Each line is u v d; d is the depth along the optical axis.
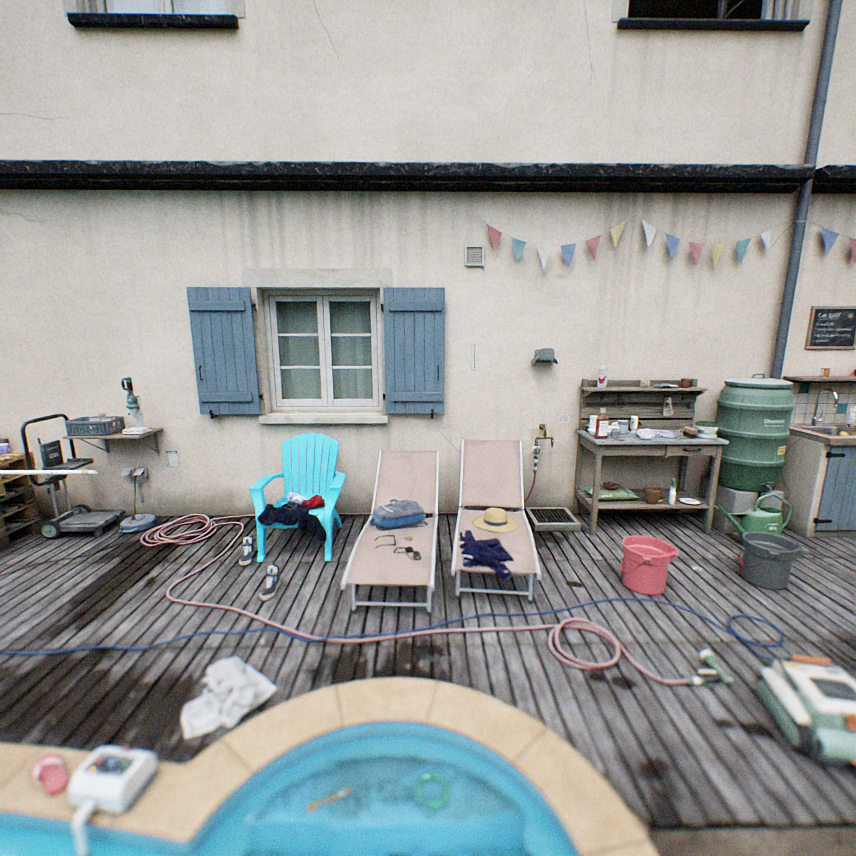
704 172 3.668
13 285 3.970
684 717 2.078
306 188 3.820
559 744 1.906
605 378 4.074
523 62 3.671
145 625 2.739
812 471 3.875
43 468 3.827
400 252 3.963
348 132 3.758
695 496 4.197
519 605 2.942
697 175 3.671
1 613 2.857
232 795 1.759
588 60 3.675
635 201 3.905
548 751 1.873
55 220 3.864
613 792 1.706
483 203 3.890
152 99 3.685
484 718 2.035
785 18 3.709
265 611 2.878
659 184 3.793
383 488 3.868
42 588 3.150
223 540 3.879
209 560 3.532
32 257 3.924
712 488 3.909
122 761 1.713
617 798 1.684
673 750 1.912
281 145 3.771
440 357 4.076
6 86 3.649
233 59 3.635
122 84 3.659
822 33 3.661
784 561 3.068
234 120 3.726
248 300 3.959
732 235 3.976
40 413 4.211
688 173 3.667
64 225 3.874
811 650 2.523
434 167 3.628
